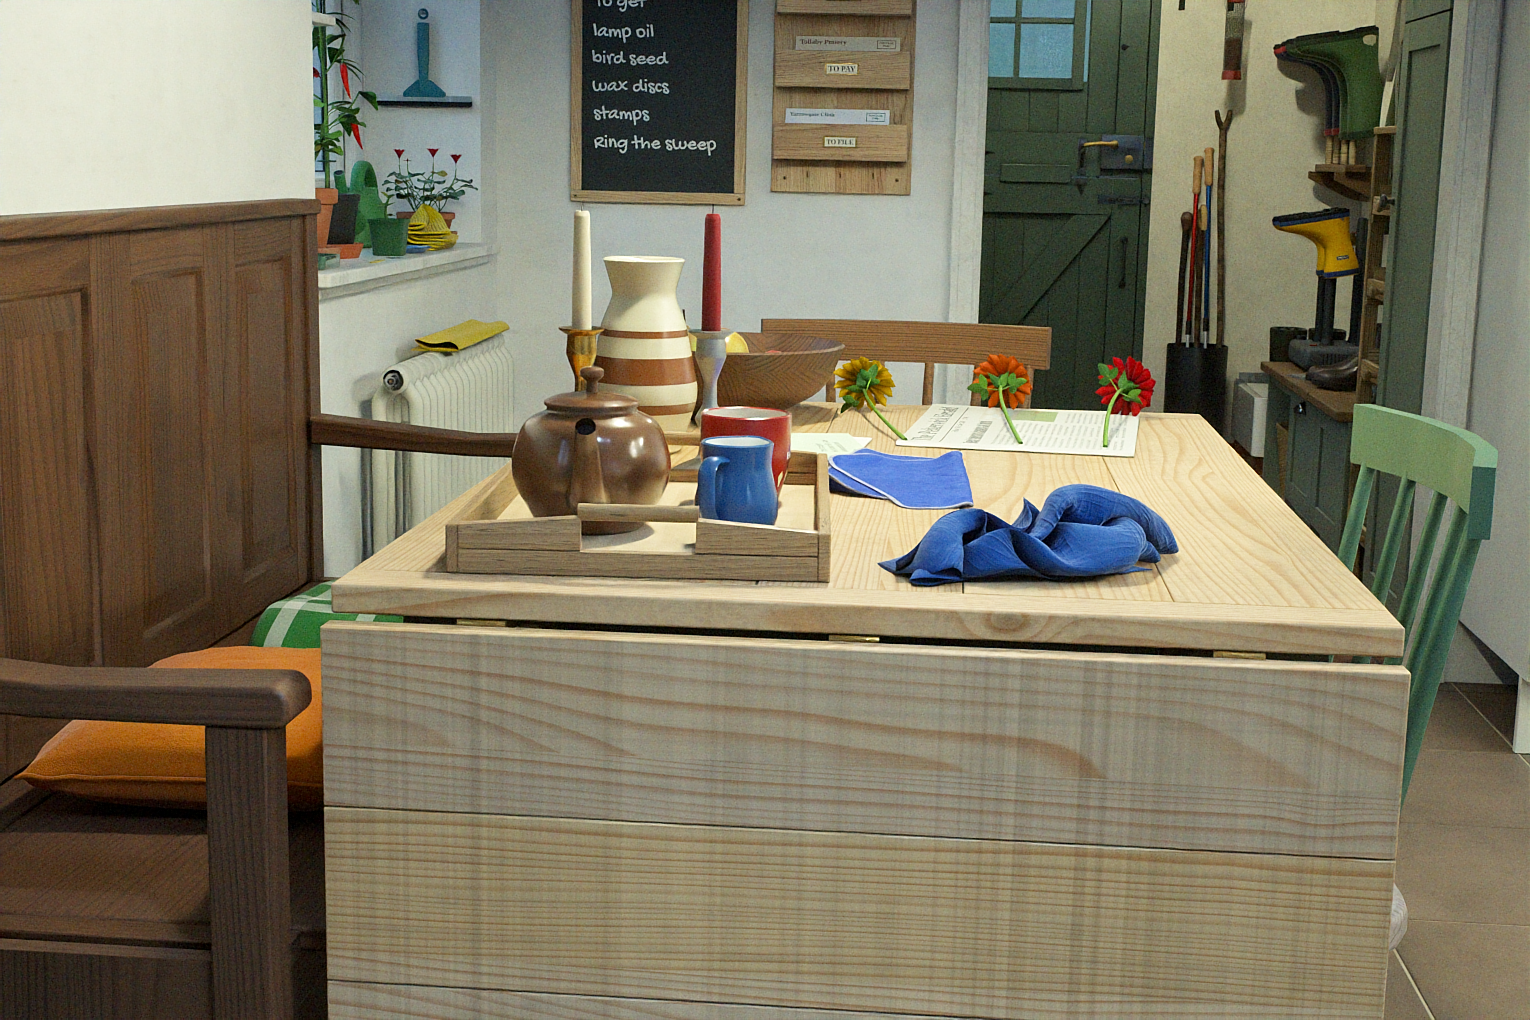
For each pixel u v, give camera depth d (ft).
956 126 13.722
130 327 7.531
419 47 13.438
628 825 5.191
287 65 9.635
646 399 7.444
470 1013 5.325
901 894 5.154
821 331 9.596
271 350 9.124
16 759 6.726
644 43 13.850
